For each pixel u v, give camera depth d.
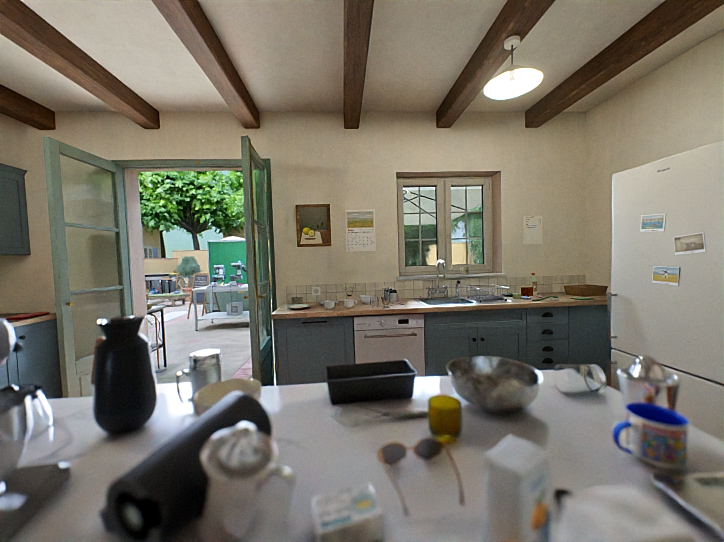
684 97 2.286
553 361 2.672
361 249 3.093
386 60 2.260
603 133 2.993
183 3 1.533
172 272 15.567
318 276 3.079
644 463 0.610
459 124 3.110
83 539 0.479
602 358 2.702
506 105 3.004
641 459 0.622
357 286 3.109
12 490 0.538
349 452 0.674
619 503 0.316
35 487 0.544
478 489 0.556
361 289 3.113
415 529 0.479
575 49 2.203
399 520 0.496
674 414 0.626
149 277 10.760
